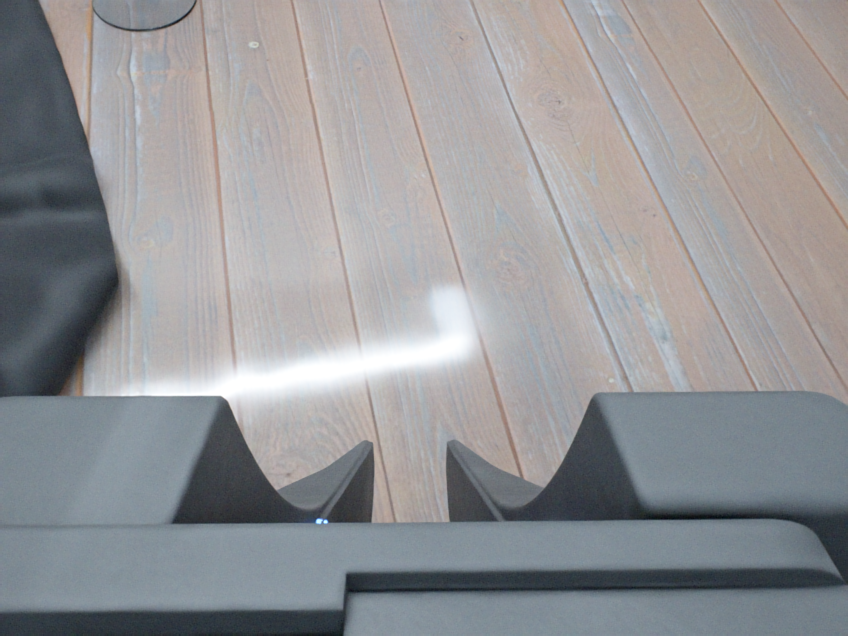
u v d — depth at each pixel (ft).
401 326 1.014
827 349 1.060
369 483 0.455
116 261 1.028
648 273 1.104
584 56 1.367
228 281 1.027
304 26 1.339
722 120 1.307
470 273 1.074
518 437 0.941
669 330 1.052
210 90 1.228
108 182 1.102
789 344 1.058
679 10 1.474
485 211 1.140
